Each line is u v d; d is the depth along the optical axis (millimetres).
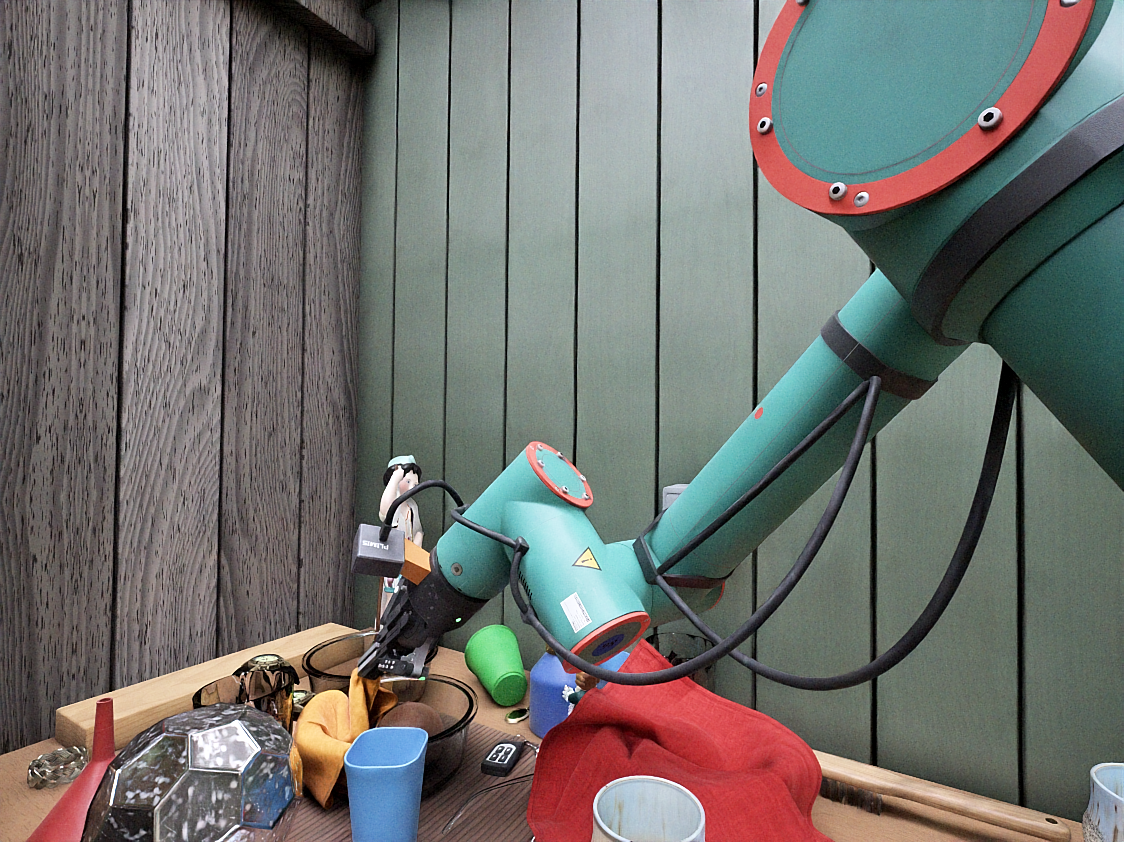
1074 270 183
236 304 956
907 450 661
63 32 764
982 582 621
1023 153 184
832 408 392
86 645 783
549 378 921
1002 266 195
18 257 725
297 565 1049
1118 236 174
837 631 694
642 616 449
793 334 728
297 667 868
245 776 436
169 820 404
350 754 495
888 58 212
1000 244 190
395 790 473
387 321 1122
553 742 594
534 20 953
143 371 841
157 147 857
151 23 851
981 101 189
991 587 617
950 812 579
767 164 249
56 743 689
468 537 524
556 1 931
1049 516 593
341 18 1077
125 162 831
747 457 438
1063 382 194
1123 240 173
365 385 1151
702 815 430
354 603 1153
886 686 666
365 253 1160
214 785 424
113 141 811
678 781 506
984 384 624
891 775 579
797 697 716
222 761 435
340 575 1125
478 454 994
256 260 985
